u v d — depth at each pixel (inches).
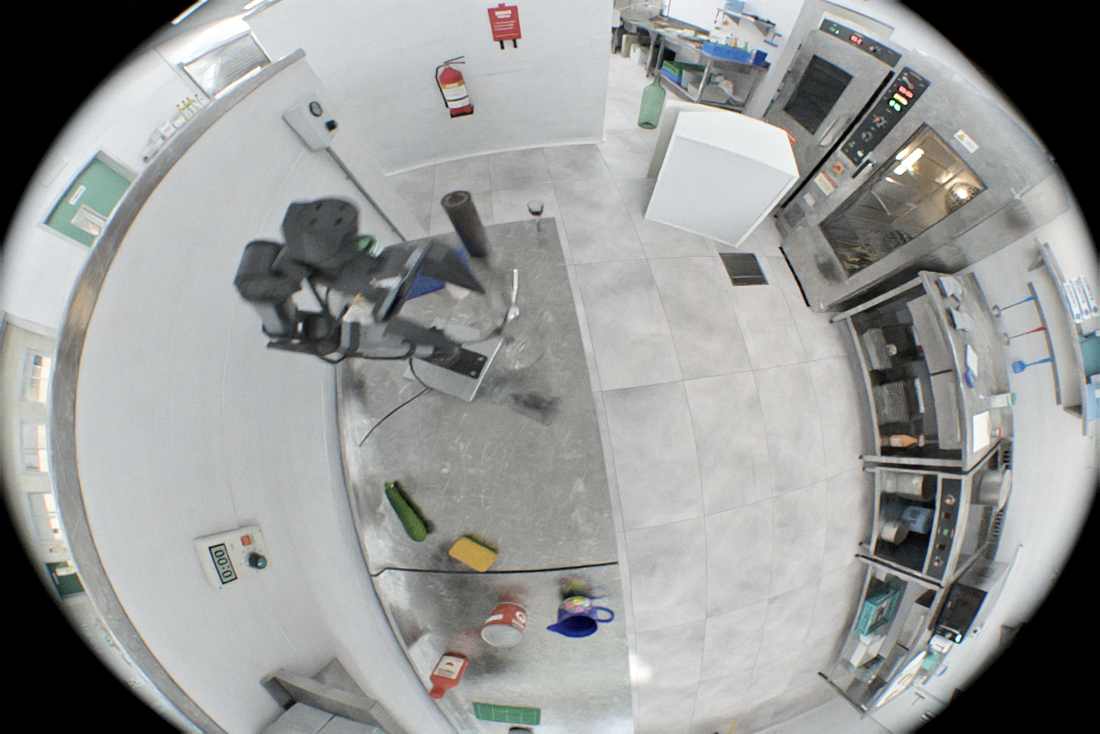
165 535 7.66
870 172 30.96
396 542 27.59
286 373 23.70
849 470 56.15
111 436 6.25
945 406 30.54
